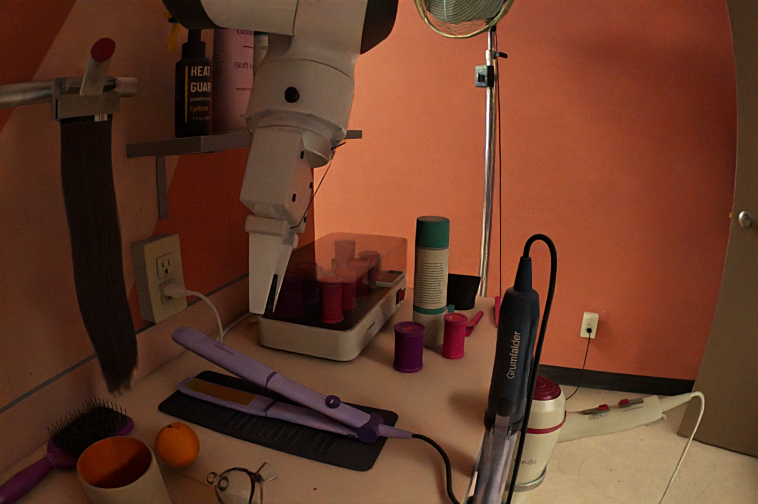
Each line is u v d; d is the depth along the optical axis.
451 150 2.068
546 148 1.915
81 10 0.402
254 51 0.653
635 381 2.060
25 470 0.348
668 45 1.543
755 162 1.232
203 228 0.741
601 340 2.075
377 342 0.761
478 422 0.544
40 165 0.416
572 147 1.871
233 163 0.792
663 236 1.827
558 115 1.849
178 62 0.515
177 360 0.676
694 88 1.561
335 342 0.678
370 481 0.445
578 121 1.825
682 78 1.570
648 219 1.834
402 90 2.055
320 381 0.639
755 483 1.233
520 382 0.395
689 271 1.819
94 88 0.327
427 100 2.032
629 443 1.686
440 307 0.726
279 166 0.302
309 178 0.406
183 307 0.666
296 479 0.443
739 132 1.249
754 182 1.256
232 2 0.259
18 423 0.392
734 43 1.132
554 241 2.027
